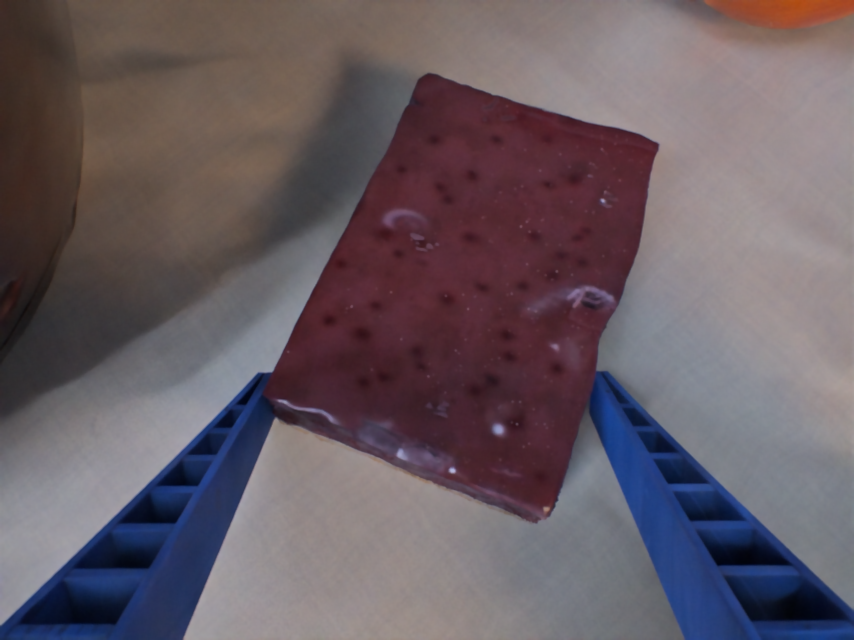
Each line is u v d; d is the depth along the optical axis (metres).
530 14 0.229
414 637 0.166
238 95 0.215
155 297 0.192
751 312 0.196
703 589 0.104
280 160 0.208
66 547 0.171
